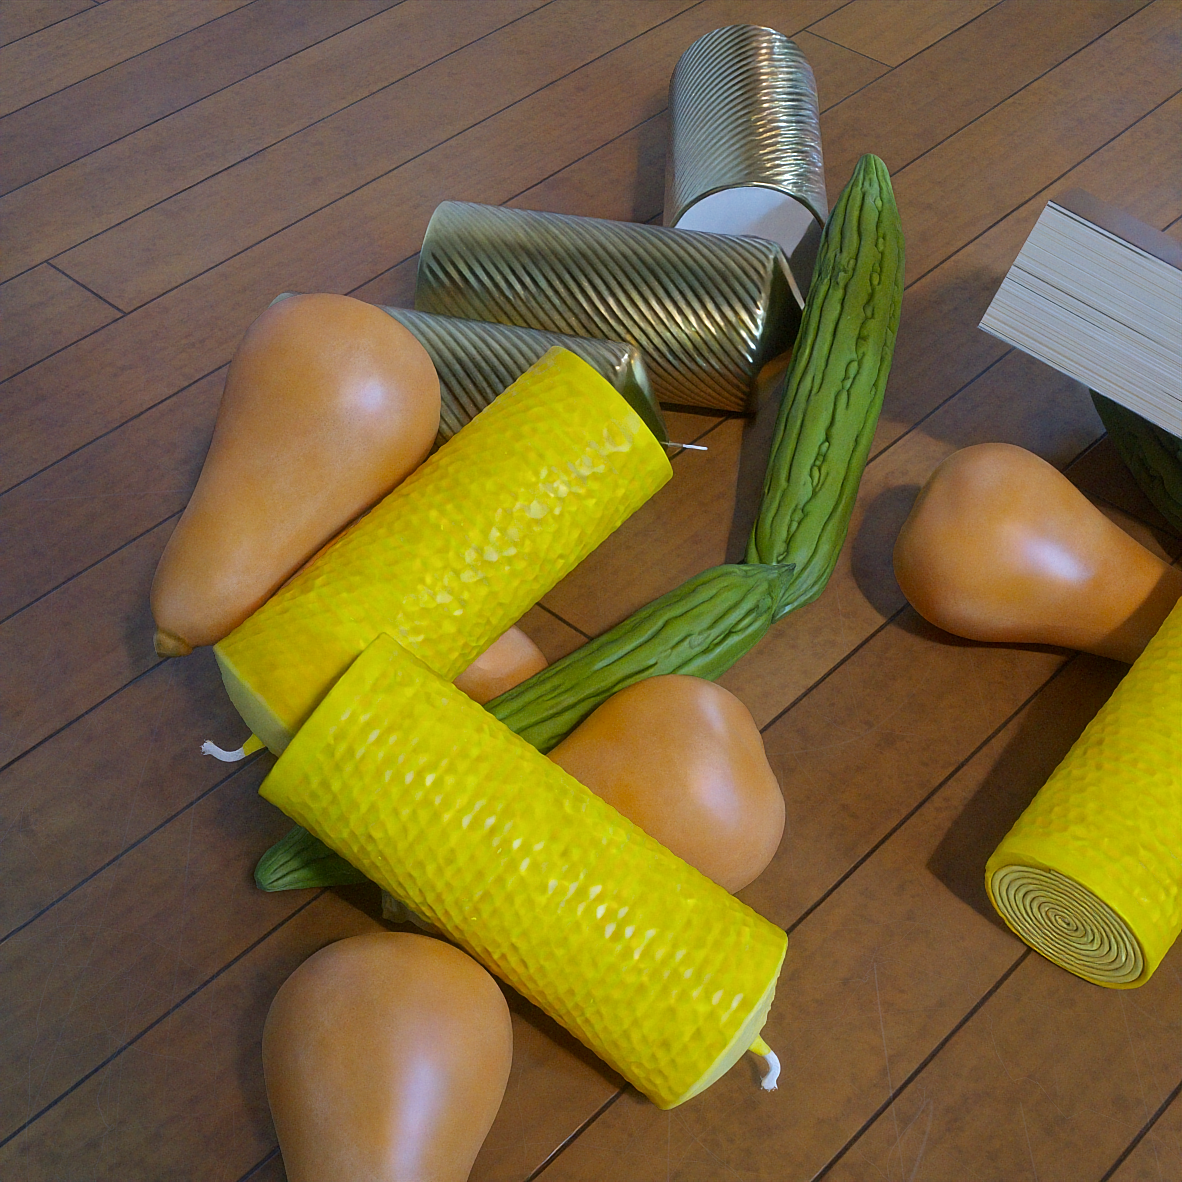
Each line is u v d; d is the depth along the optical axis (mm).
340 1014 483
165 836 608
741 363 715
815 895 590
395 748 501
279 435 570
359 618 562
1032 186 869
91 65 952
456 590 566
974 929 580
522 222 733
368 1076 477
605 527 588
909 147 893
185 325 799
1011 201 860
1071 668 657
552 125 909
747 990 503
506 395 588
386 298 811
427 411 583
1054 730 637
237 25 980
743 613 607
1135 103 919
